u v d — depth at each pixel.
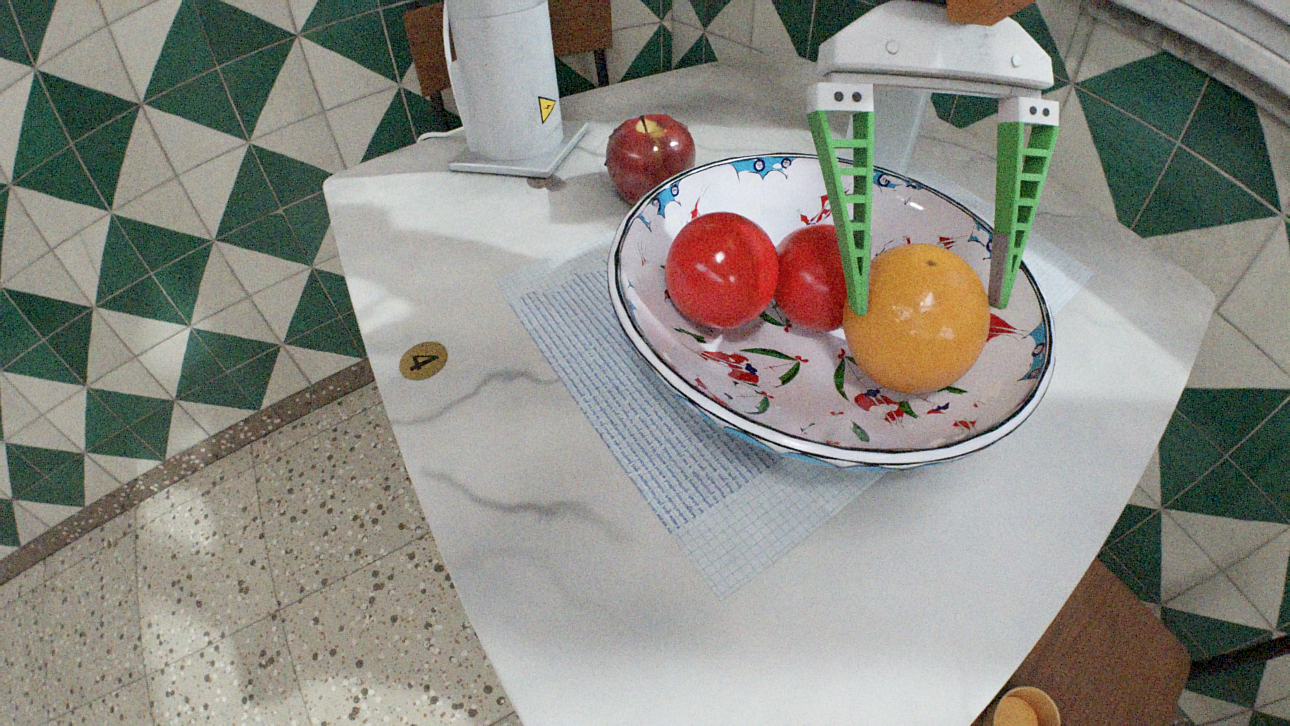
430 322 0.355
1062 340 0.342
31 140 0.472
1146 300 0.375
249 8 0.618
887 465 0.193
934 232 0.330
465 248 0.412
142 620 0.791
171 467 1.002
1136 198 0.500
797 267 0.291
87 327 0.707
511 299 0.369
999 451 0.281
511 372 0.325
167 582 0.861
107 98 0.539
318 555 0.947
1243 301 0.419
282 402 1.121
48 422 0.719
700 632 0.222
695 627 0.224
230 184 0.775
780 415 0.268
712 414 0.210
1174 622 0.608
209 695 0.720
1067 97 0.522
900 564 0.240
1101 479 0.264
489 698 0.790
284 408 1.135
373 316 0.360
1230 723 0.506
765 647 0.217
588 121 0.571
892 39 0.193
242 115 0.719
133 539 0.915
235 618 0.835
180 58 0.591
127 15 0.489
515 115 0.456
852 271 0.235
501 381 0.320
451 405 0.307
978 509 0.258
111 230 0.660
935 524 0.254
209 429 1.025
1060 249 0.419
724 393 0.267
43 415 0.704
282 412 1.137
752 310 0.281
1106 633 0.439
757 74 0.680
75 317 0.680
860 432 0.255
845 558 0.244
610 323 0.352
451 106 0.953
